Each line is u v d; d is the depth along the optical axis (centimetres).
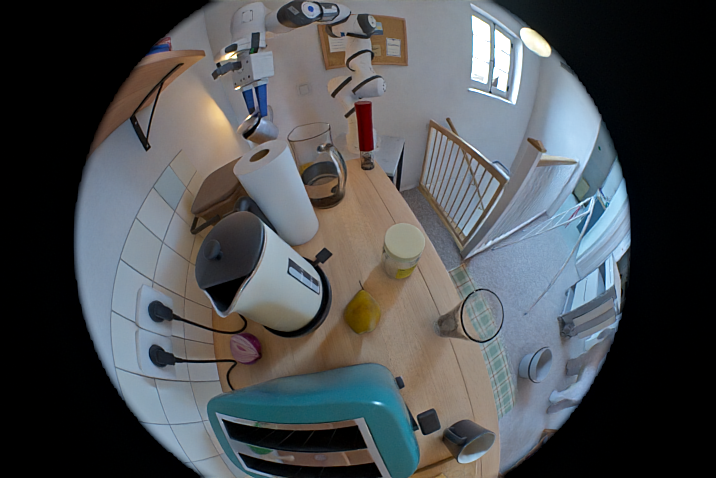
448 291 32.4
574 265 89.5
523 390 52.0
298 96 76.8
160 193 22.9
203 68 27.9
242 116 73.5
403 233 28.6
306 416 9.9
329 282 36.1
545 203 112.6
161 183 23.0
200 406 13.5
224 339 30.6
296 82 68.6
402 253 26.8
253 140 36.5
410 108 99.7
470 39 39.6
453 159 152.3
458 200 220.2
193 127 34.9
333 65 64.3
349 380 15.8
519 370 64.7
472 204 242.0
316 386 15.1
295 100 78.4
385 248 28.6
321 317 30.8
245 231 17.5
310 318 29.0
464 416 16.9
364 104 35.6
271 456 6.1
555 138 76.1
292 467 6.4
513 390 56.9
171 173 26.7
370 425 9.1
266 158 24.5
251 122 31.3
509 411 45.6
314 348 29.6
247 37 12.6
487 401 17.2
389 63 67.1
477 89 91.0
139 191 15.8
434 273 35.0
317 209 48.1
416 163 147.7
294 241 40.7
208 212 30.9
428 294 32.8
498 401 56.9
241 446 6.1
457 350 25.7
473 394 19.4
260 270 16.8
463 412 17.6
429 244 38.7
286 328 26.4
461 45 47.9
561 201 103.5
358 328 26.5
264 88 26.4
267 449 6.7
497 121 112.2
